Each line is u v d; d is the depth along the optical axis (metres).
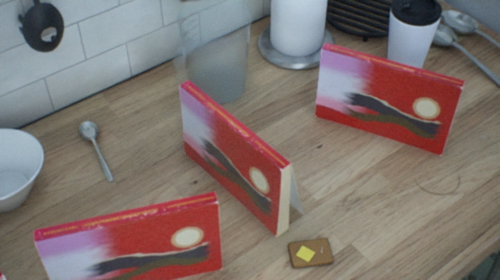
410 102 0.971
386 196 0.953
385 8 1.265
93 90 1.104
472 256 0.879
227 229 0.910
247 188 0.904
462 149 1.021
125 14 1.054
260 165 0.841
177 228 0.780
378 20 1.240
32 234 0.903
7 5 0.913
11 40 0.949
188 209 0.761
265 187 0.860
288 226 0.907
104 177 0.978
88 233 0.741
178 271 0.842
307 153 1.014
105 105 1.091
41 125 1.056
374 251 0.885
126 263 0.800
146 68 1.153
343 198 0.950
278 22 1.132
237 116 1.073
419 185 0.968
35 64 1.000
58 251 0.749
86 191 0.958
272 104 1.094
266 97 1.106
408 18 1.048
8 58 0.963
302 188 0.963
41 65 1.008
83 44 1.035
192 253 0.824
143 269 0.819
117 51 1.088
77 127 1.053
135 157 1.007
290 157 1.008
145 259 0.806
